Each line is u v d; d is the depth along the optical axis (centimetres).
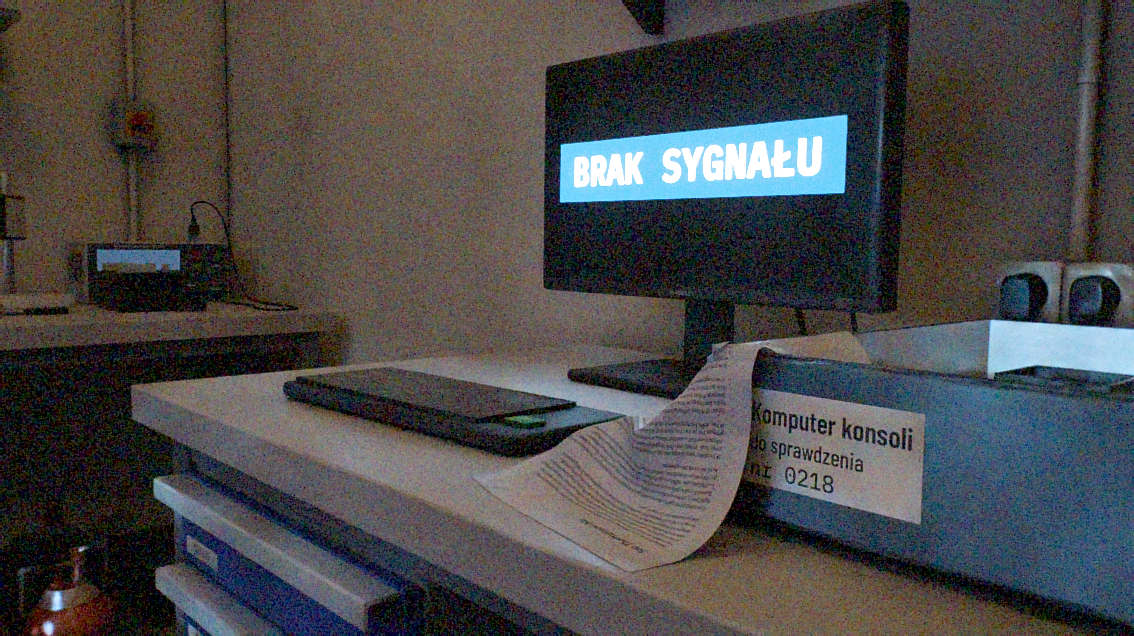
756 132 97.2
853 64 88.6
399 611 67.4
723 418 52.8
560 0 153.1
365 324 205.8
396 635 67.9
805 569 47.3
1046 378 67.0
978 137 102.7
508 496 59.7
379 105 197.3
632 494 57.8
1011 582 42.2
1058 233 97.0
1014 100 99.7
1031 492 41.4
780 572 46.8
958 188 104.6
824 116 91.1
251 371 253.4
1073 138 95.5
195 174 252.8
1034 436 41.2
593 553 49.2
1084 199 92.9
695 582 45.3
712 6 129.6
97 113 235.5
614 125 112.9
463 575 55.8
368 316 204.7
